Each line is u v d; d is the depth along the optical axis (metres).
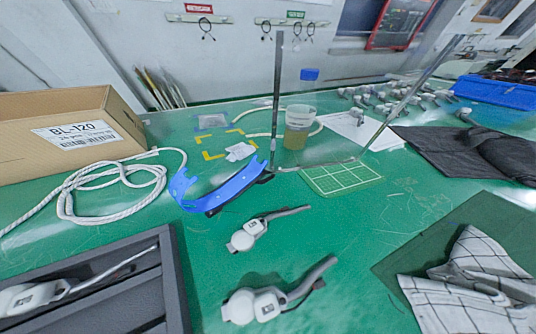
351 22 2.457
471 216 0.273
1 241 0.232
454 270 0.196
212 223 0.258
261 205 0.286
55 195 0.298
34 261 0.213
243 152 0.398
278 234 0.246
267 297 0.164
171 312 0.161
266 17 1.908
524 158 0.354
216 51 1.968
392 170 0.365
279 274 0.205
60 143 0.300
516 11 3.861
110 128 0.319
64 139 0.298
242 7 1.749
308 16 2.085
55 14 1.178
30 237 0.237
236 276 0.203
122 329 0.161
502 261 0.203
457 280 0.182
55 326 0.162
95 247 0.228
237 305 0.159
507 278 0.179
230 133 0.488
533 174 0.323
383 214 0.275
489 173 0.355
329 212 0.277
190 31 1.727
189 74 2.042
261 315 0.153
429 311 0.176
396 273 0.207
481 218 0.270
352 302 0.185
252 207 0.283
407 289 0.190
